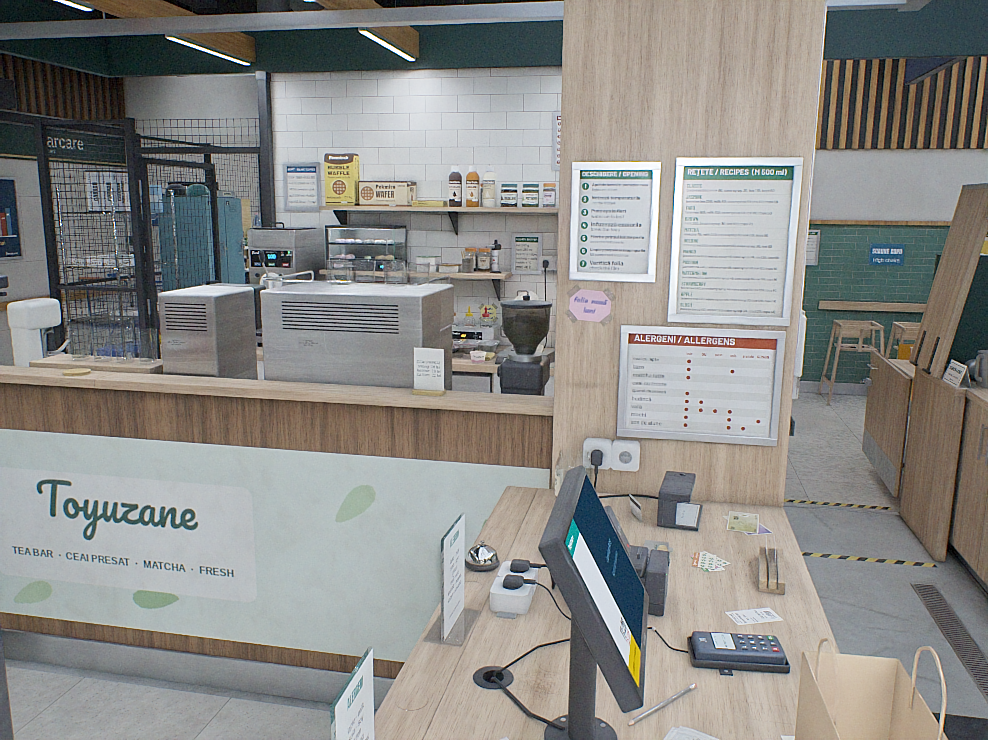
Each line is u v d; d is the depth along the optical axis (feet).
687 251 7.576
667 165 7.473
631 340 7.835
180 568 9.761
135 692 9.814
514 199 15.579
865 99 24.391
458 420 8.697
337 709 3.487
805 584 6.230
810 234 25.401
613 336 7.867
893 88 24.186
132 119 17.733
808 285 25.697
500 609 5.751
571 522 3.918
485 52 15.690
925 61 16.896
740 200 7.399
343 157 16.080
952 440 13.314
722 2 7.127
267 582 9.552
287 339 9.280
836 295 25.585
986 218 13.252
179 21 12.615
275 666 9.705
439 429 8.760
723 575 6.369
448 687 4.850
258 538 9.465
